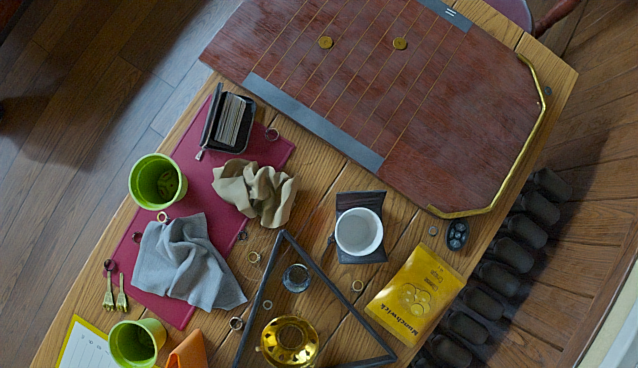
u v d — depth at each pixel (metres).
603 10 1.143
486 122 0.667
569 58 1.252
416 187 0.658
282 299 0.666
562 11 1.038
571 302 0.591
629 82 0.777
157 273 0.661
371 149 0.663
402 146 0.663
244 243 0.674
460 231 0.664
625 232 0.555
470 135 0.665
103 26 1.476
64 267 1.396
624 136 0.699
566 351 0.516
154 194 0.655
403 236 0.675
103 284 0.667
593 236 0.636
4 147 1.434
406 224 0.677
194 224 0.670
